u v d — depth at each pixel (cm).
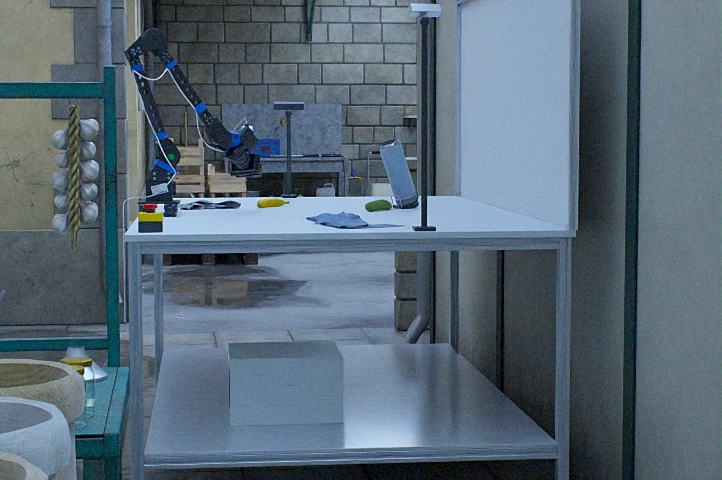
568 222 409.6
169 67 475.3
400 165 505.2
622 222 408.7
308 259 1204.0
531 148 463.7
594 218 435.7
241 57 1476.3
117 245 351.1
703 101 345.4
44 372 260.8
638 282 395.3
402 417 450.3
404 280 789.2
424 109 404.4
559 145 426.9
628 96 398.1
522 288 526.5
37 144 810.9
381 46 1494.4
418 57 687.8
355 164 1500.8
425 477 466.4
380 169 1504.7
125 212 819.3
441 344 597.4
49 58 807.9
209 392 492.5
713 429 341.7
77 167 352.5
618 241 412.6
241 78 1478.0
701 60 346.4
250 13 1474.5
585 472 448.7
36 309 815.5
